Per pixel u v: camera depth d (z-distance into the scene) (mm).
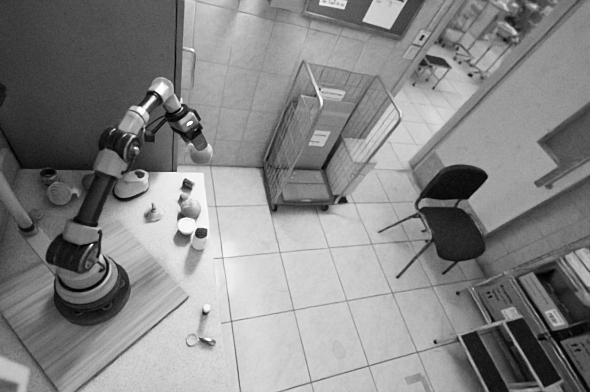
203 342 901
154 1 767
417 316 2279
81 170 1098
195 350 892
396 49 1941
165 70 923
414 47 1949
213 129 2136
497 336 2238
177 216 1115
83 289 727
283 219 2386
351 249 2436
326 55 1855
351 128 2473
